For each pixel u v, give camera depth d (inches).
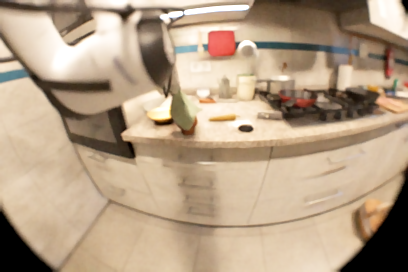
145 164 22.18
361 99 15.56
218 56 36.46
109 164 25.03
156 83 5.07
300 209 19.98
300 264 10.97
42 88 3.54
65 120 23.53
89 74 4.03
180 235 25.79
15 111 12.54
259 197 20.15
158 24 4.67
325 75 31.19
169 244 22.92
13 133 11.50
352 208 16.75
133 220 29.34
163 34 4.69
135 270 14.29
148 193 25.29
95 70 4.02
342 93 24.63
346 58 27.66
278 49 32.74
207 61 37.06
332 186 16.92
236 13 27.62
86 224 22.24
